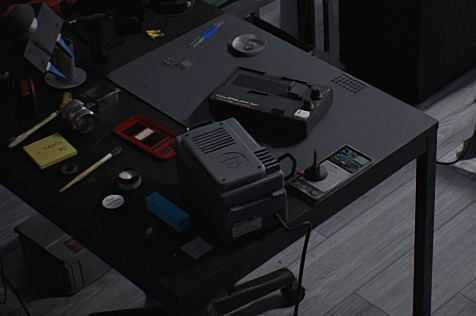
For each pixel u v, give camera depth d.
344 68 3.942
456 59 3.814
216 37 2.705
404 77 3.744
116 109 2.493
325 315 3.041
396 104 2.483
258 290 2.969
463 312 3.040
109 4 2.475
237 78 2.496
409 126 2.421
